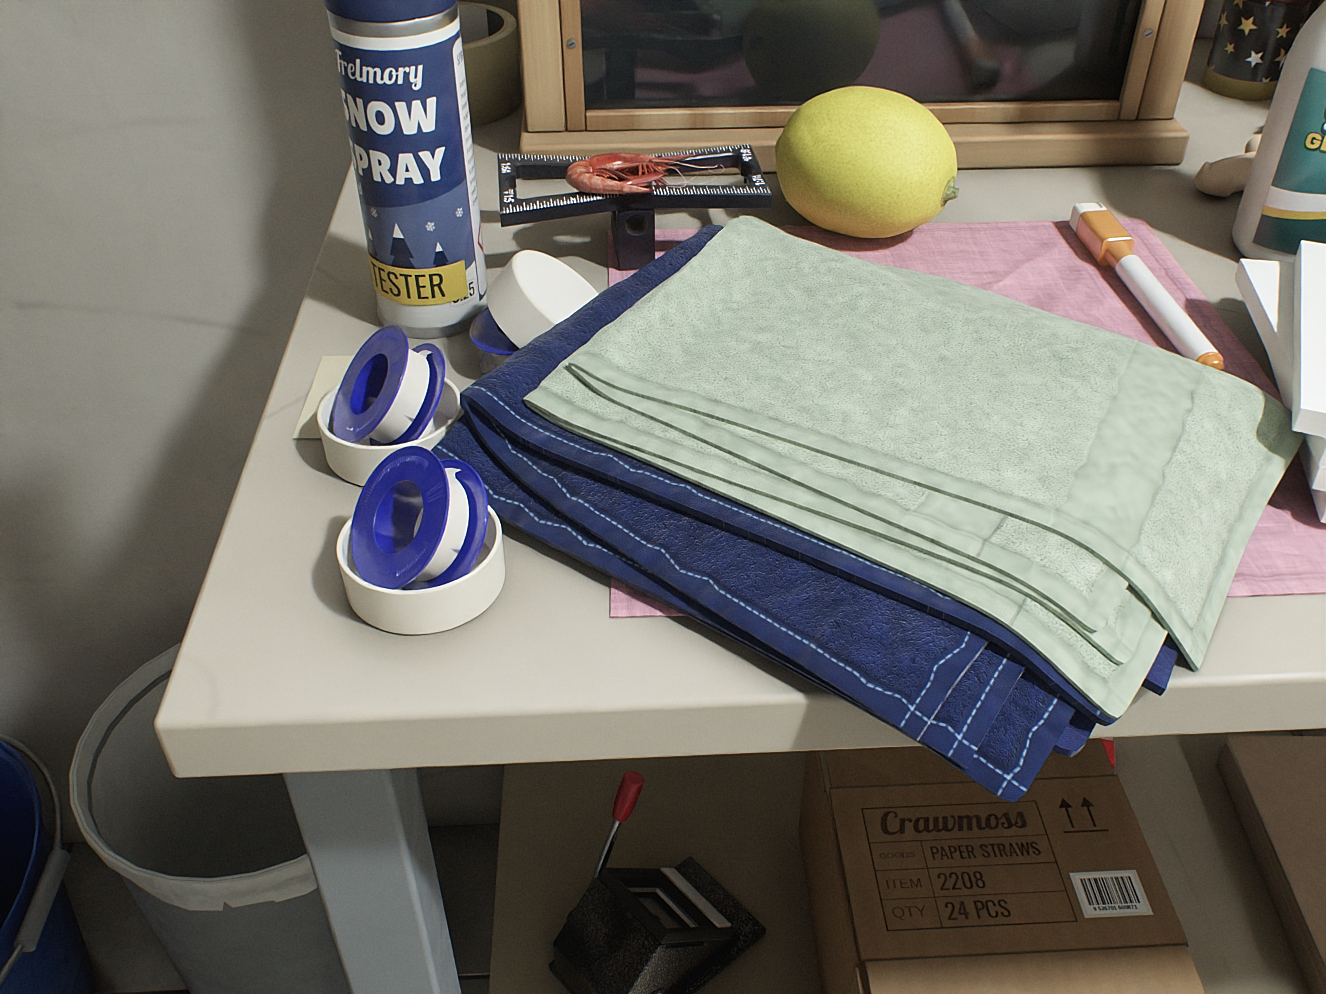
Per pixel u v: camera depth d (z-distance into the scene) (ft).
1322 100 1.828
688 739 1.324
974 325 1.619
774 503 1.375
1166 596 1.317
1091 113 2.315
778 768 4.010
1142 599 1.309
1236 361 1.789
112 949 4.285
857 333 1.615
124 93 2.882
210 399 3.426
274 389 1.740
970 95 2.357
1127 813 3.210
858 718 1.318
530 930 3.554
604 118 2.268
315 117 2.943
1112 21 2.283
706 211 2.177
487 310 1.788
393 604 1.332
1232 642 1.357
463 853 4.591
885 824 3.180
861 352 1.581
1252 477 1.484
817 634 1.289
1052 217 2.161
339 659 1.335
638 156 1.970
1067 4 2.259
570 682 1.310
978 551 1.294
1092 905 2.998
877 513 1.341
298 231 3.125
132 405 3.424
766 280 1.706
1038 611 1.261
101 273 3.167
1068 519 1.323
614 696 1.294
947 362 1.563
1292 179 1.909
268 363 3.363
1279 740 3.925
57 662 4.030
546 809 3.883
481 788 4.559
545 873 3.702
